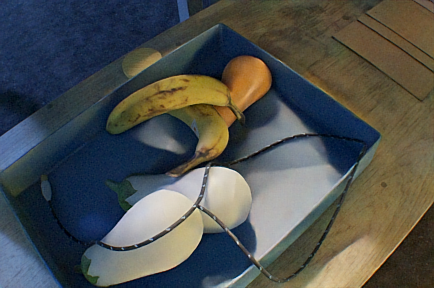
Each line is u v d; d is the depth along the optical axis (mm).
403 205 493
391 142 549
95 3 1105
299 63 644
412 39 664
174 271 463
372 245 467
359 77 621
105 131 584
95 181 537
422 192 501
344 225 485
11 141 588
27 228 460
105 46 991
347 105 591
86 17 1069
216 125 492
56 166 553
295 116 580
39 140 586
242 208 443
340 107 519
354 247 468
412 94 594
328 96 525
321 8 724
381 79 617
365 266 452
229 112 551
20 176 514
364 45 656
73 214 510
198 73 638
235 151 553
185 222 383
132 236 382
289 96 597
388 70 622
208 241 482
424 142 545
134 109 517
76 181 539
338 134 556
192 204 405
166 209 382
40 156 521
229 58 653
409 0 731
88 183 536
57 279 406
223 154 551
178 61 609
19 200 525
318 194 509
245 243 478
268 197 511
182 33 699
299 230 453
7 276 464
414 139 550
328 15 711
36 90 923
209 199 432
